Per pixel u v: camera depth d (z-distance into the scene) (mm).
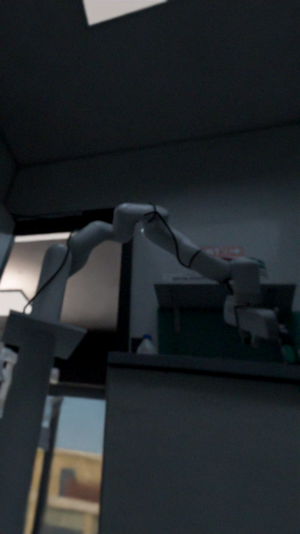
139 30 2124
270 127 2433
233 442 861
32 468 824
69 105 2548
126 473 880
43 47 2284
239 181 2186
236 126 2470
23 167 3040
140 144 2692
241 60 2163
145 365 1009
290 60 2131
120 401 984
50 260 1157
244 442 856
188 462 860
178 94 2364
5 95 2579
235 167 2276
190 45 2142
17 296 4193
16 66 2406
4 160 2841
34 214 2561
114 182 2534
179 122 2509
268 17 1995
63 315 5036
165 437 902
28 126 2740
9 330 1031
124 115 2535
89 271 4097
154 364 1002
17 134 2814
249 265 1134
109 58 2265
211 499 810
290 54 2109
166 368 997
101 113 2553
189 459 863
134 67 2280
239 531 771
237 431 872
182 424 910
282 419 865
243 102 2342
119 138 2683
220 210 2076
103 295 4442
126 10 2050
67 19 2144
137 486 859
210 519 792
